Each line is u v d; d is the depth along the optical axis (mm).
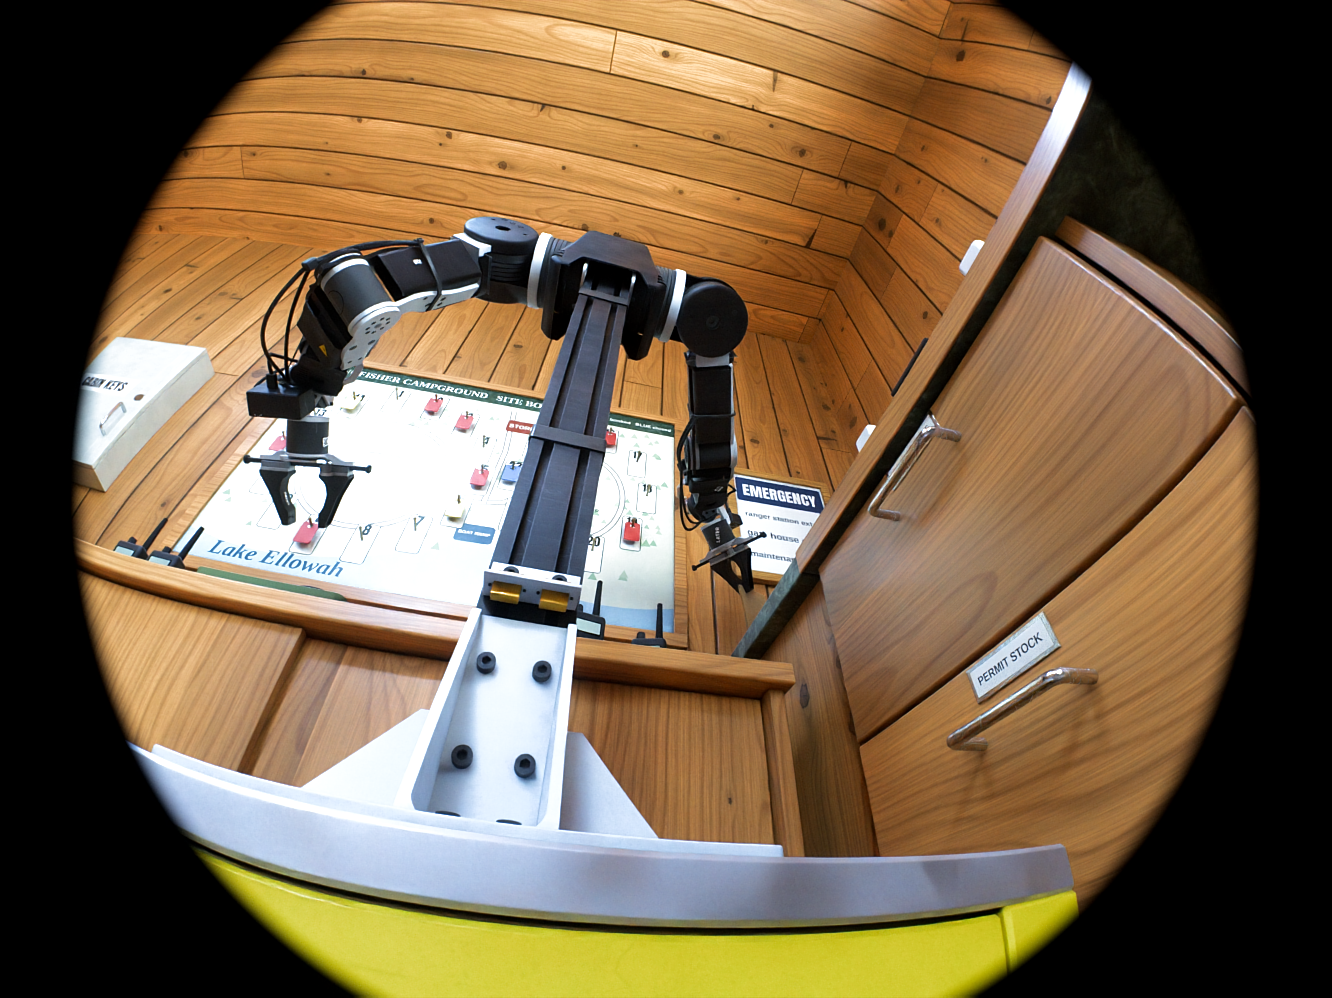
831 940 110
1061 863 133
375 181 1840
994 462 406
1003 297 418
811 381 2083
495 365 1672
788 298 2177
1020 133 1106
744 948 105
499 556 330
